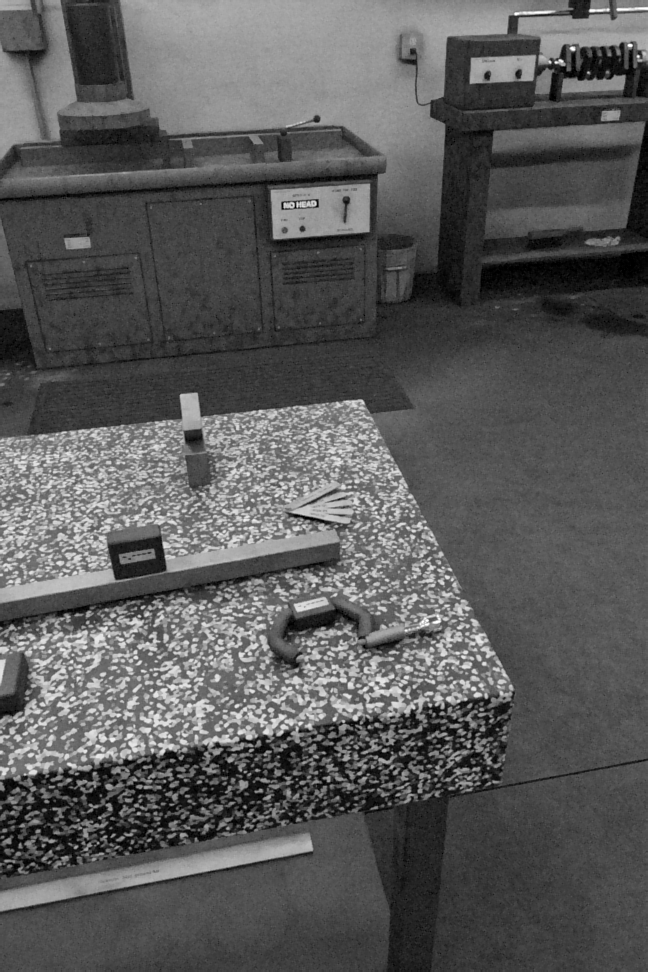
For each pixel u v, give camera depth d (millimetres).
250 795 731
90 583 823
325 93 3896
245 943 1180
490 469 2704
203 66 3732
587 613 2087
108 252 3284
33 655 778
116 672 756
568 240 4221
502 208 4381
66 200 3146
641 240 4189
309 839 1314
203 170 3160
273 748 702
